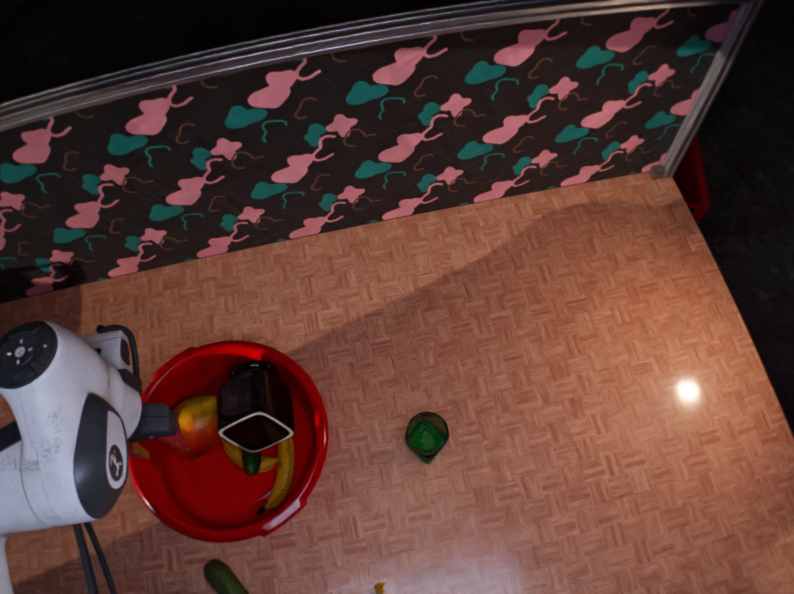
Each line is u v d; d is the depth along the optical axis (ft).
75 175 3.745
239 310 4.677
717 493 3.896
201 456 4.004
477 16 3.207
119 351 2.133
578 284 4.647
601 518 3.881
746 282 7.124
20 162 3.518
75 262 4.558
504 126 4.227
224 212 4.441
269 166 4.107
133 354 2.226
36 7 10.280
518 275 4.703
